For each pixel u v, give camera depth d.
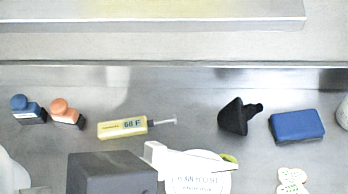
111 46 0.734
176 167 0.265
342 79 0.745
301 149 0.705
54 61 0.782
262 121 0.750
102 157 0.249
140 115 0.784
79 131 0.772
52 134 0.773
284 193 0.647
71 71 0.789
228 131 0.716
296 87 0.785
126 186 0.217
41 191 0.216
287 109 0.762
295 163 0.689
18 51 0.772
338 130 0.723
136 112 0.789
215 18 0.317
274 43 0.690
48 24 0.338
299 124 0.705
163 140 0.742
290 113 0.721
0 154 0.180
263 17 0.313
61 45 0.742
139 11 0.331
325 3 0.590
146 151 0.260
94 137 0.760
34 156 0.745
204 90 0.810
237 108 0.682
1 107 0.829
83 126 0.779
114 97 0.819
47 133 0.776
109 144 0.747
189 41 0.702
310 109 0.724
